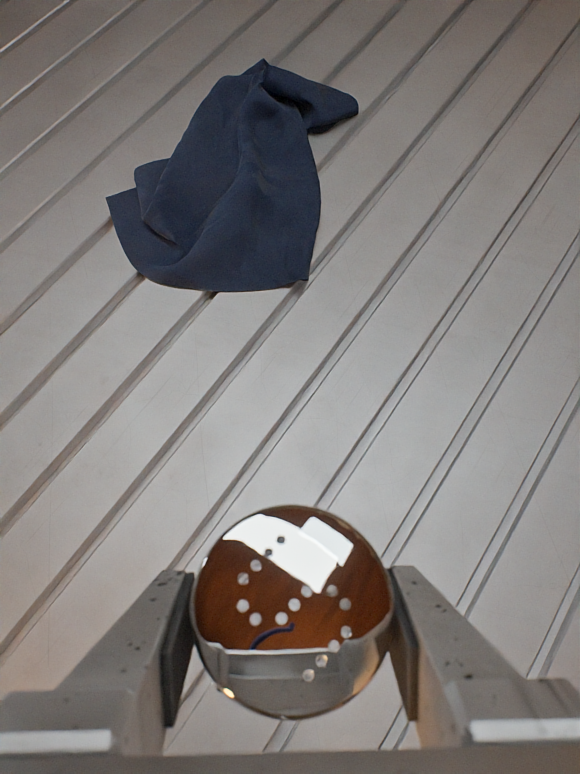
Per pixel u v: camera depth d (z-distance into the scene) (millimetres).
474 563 430
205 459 457
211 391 484
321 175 575
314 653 118
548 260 540
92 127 594
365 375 489
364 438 480
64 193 570
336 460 459
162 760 74
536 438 470
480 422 474
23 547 428
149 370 488
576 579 438
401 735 390
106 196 559
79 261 528
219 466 455
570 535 439
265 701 116
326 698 117
